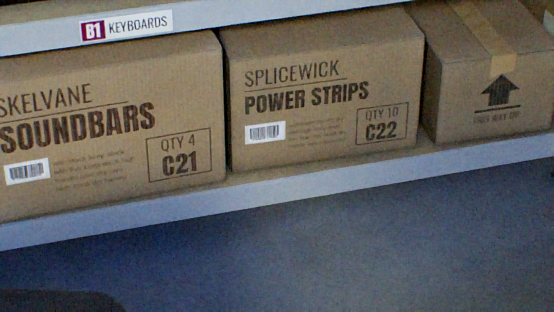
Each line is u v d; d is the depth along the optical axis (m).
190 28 1.884
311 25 2.091
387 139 2.165
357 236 2.165
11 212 1.998
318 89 2.066
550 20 2.407
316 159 2.151
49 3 1.859
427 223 2.197
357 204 2.248
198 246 2.143
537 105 2.202
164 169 2.048
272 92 2.046
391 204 2.247
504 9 2.272
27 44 1.819
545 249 2.131
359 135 2.145
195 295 2.030
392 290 2.039
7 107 1.885
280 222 2.202
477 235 2.166
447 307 2.002
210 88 1.986
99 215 2.038
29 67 1.891
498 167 2.349
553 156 2.381
